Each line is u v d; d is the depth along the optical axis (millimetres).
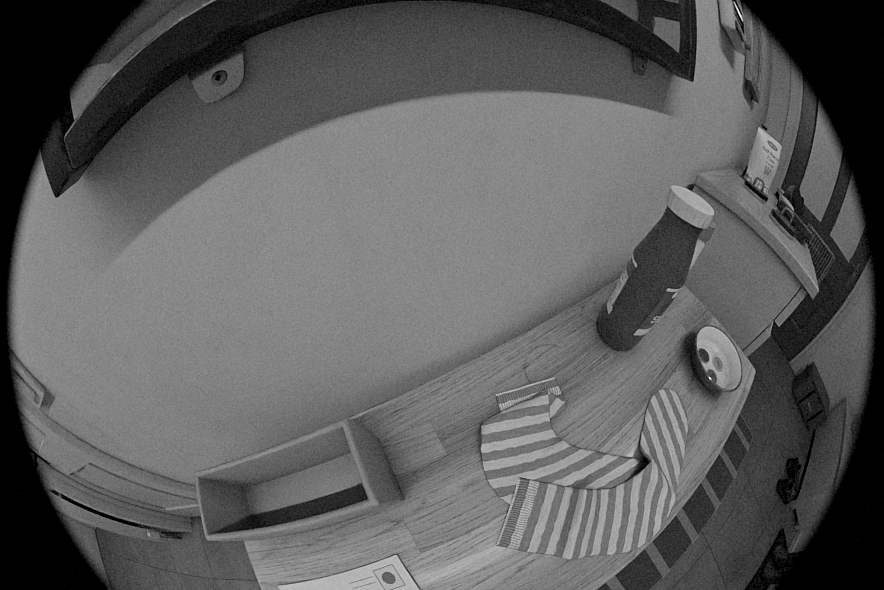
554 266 276
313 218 127
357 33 66
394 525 198
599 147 174
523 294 288
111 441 112
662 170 239
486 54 93
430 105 108
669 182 269
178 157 63
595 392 260
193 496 272
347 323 196
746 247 228
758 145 204
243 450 260
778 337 833
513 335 356
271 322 159
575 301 382
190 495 264
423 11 66
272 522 186
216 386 168
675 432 206
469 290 237
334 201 126
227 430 216
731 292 286
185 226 87
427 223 165
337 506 204
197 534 604
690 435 199
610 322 274
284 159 97
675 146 213
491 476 220
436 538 188
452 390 284
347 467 231
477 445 244
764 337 224
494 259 222
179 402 154
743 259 241
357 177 122
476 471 227
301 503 204
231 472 168
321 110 88
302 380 218
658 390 244
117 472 121
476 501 208
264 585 135
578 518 168
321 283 159
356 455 170
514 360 299
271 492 209
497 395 273
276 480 219
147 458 168
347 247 151
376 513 206
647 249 196
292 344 183
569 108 136
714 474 603
